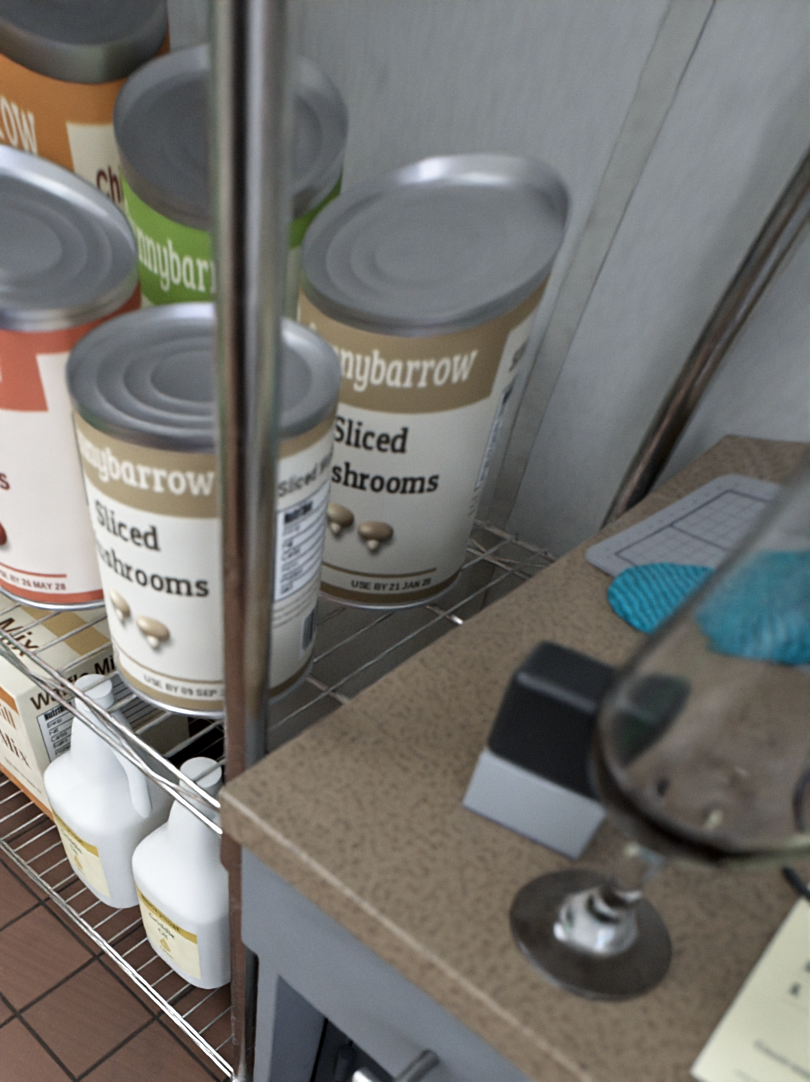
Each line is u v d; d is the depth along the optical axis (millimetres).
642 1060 276
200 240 507
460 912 313
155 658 484
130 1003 1137
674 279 541
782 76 507
